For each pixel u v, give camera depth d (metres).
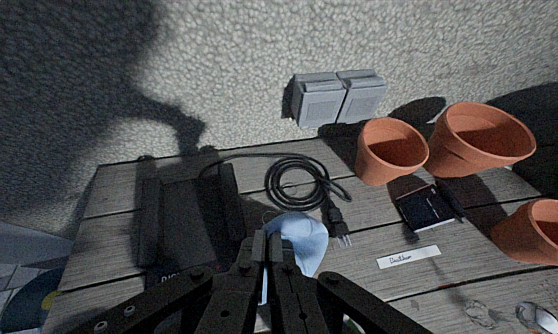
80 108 0.349
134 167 0.456
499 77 0.492
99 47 0.283
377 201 0.442
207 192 0.380
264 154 0.485
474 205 0.449
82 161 0.448
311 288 0.090
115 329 0.062
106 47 0.285
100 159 0.454
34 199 0.524
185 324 0.082
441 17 0.344
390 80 0.431
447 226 0.421
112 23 0.265
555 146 0.550
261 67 0.352
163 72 0.326
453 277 0.372
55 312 0.321
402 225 0.417
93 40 0.276
